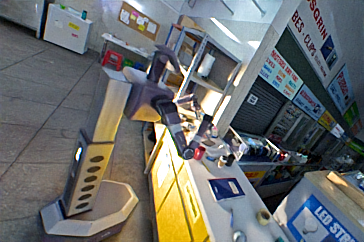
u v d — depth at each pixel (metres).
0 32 2.576
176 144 0.915
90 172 0.883
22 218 0.994
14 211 1.001
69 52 3.338
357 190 1.062
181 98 1.382
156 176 1.491
